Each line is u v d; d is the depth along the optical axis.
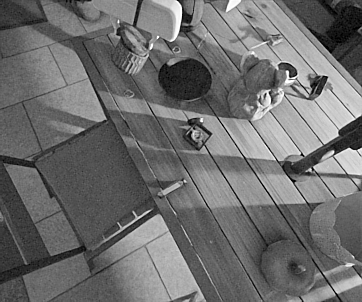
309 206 0.711
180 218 0.655
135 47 0.553
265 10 0.997
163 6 0.486
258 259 0.638
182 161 0.716
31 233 0.703
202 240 0.640
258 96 0.707
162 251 1.305
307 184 0.730
